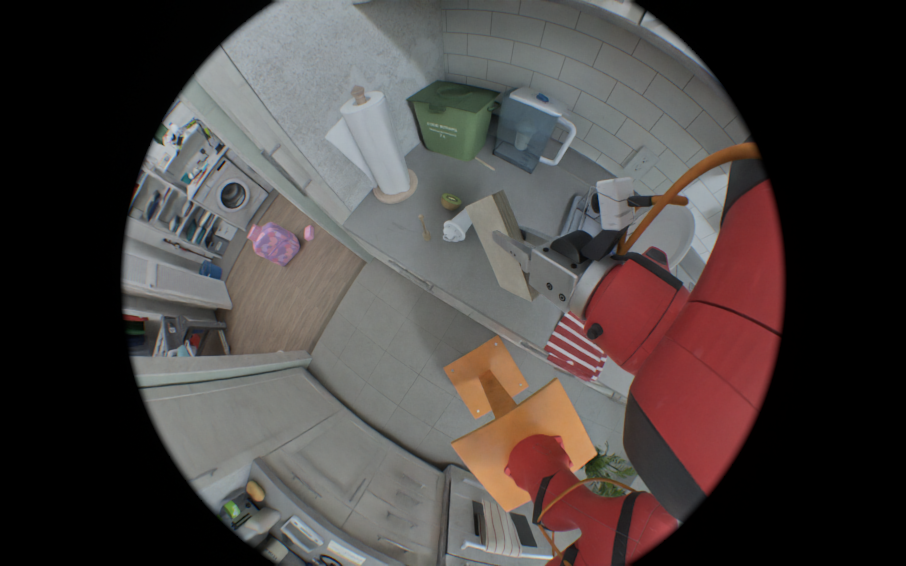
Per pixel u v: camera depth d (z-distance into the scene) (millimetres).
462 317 1350
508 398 699
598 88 269
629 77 193
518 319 447
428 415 1181
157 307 584
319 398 1009
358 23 154
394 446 1014
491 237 296
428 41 299
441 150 564
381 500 546
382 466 782
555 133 475
